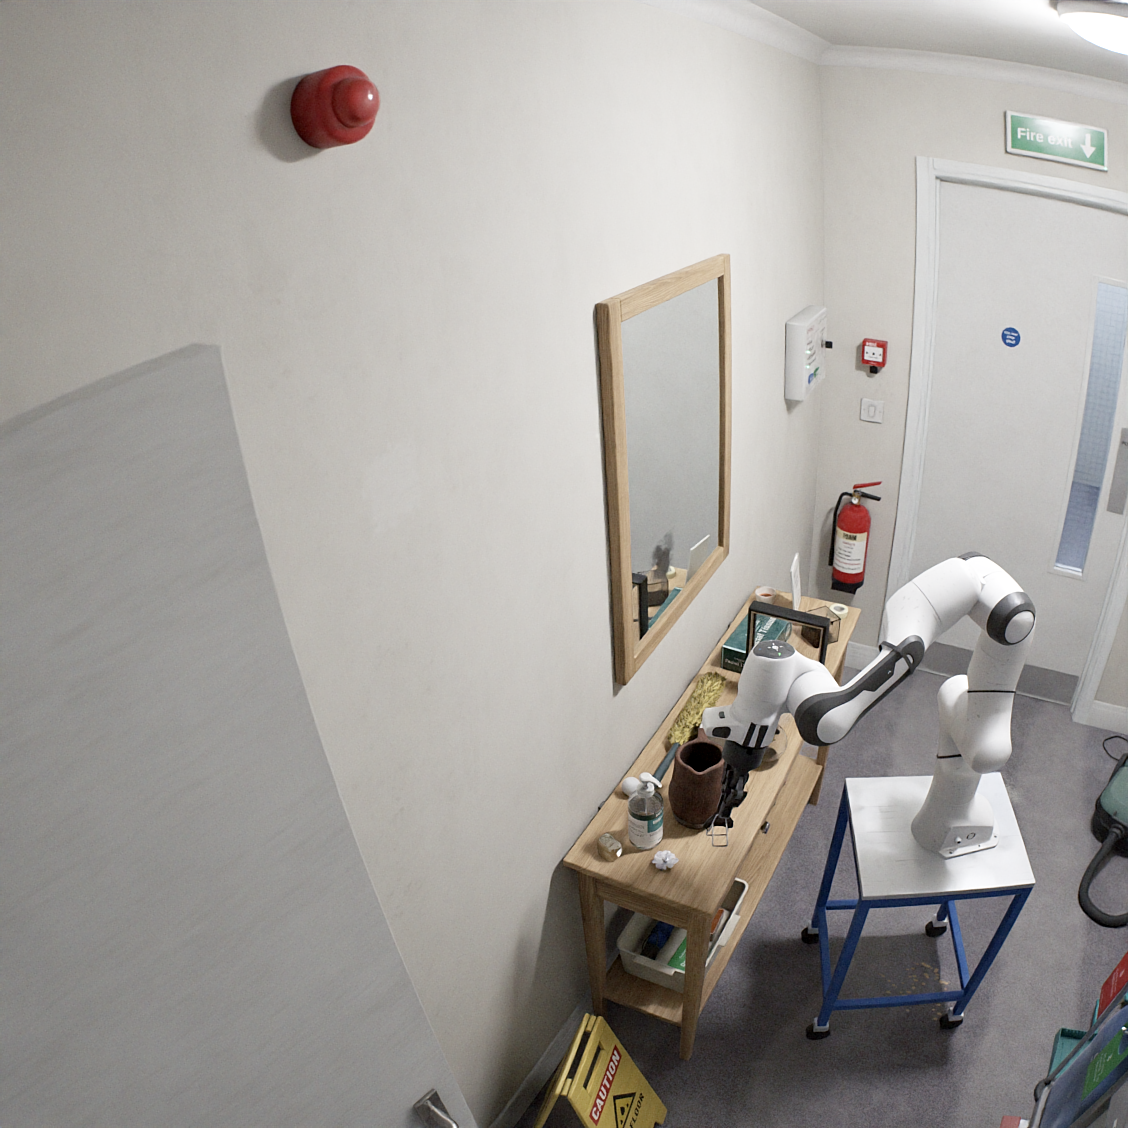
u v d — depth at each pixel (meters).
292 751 0.646
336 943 0.750
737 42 1.653
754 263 2.012
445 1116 0.973
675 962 2.015
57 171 0.516
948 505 2.942
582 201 1.237
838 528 3.027
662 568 1.810
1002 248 2.357
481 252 1.052
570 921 1.853
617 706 1.801
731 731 1.402
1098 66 1.540
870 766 2.905
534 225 1.141
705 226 1.687
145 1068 0.584
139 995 0.568
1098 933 2.070
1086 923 2.117
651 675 1.943
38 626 0.445
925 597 1.322
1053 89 1.900
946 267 2.505
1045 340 2.432
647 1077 1.944
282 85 0.689
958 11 1.280
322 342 0.851
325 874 0.714
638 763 1.914
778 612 1.943
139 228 0.610
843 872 2.498
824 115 2.376
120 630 0.495
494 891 1.481
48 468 0.424
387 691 1.089
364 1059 0.840
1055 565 2.824
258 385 0.788
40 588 0.440
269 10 0.635
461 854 1.347
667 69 1.382
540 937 1.720
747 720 1.388
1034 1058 1.759
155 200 0.614
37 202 0.510
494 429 1.177
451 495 1.123
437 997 1.373
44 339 0.560
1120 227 2.071
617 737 1.841
